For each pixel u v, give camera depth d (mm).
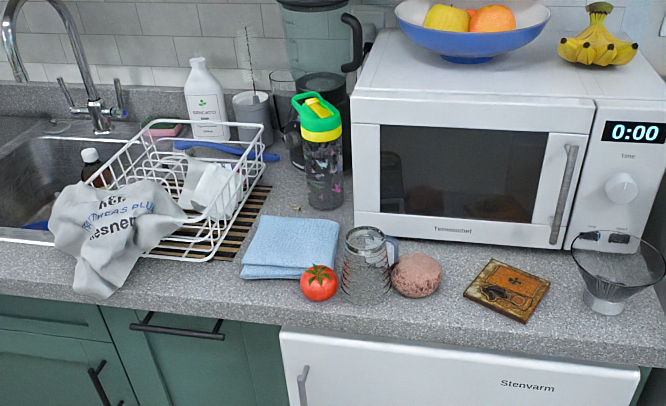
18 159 1296
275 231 941
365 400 915
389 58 920
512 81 817
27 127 1380
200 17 1220
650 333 751
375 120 810
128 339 1001
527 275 842
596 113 747
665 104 736
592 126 762
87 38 1301
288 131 1104
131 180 1139
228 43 1244
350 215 1010
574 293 820
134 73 1333
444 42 801
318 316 815
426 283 804
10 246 969
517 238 885
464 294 816
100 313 973
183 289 859
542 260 885
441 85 815
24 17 1299
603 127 753
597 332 756
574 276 851
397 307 810
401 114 797
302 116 932
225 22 1217
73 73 1364
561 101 756
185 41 1260
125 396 1115
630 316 778
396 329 800
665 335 747
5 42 1025
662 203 994
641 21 1071
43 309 1009
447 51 818
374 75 859
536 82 811
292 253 889
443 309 803
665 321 768
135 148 1296
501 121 775
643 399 1015
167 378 1065
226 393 1058
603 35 859
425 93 797
